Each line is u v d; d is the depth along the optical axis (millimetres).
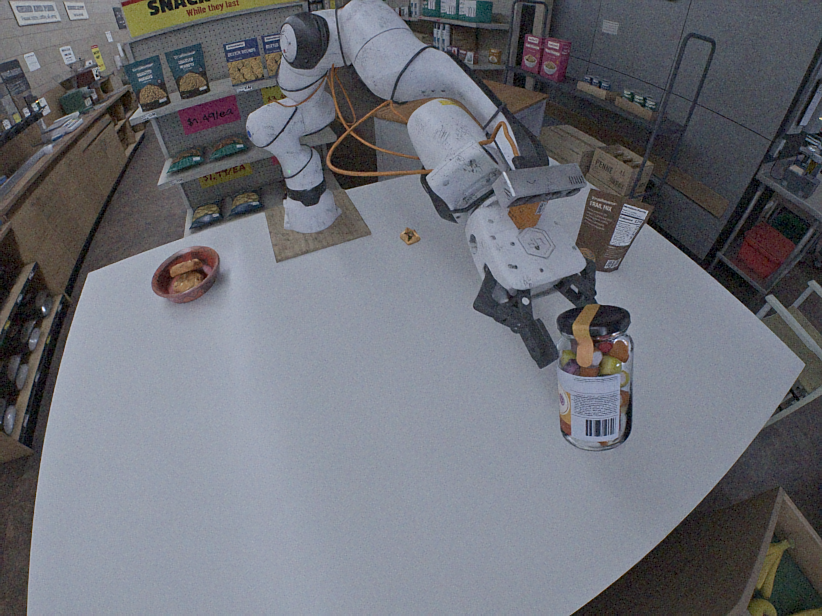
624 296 851
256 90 1720
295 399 674
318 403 668
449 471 574
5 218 1542
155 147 4294
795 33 1064
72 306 2105
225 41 1467
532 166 447
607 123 2552
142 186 3399
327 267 941
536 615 402
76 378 683
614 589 736
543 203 314
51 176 2104
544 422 629
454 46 3117
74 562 410
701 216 2058
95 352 741
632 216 787
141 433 603
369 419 646
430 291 874
